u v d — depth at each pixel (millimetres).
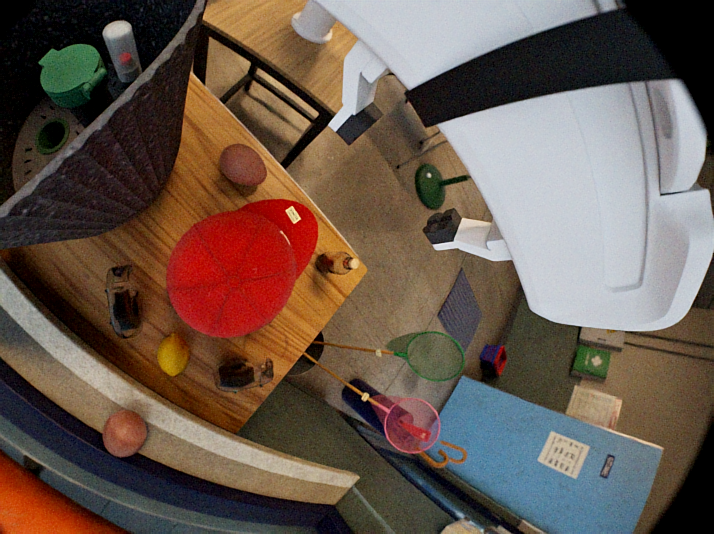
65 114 138
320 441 635
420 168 1558
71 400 181
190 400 322
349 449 729
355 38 481
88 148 62
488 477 1366
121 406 219
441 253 1827
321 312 430
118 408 217
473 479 1439
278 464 347
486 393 1953
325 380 1368
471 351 2372
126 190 136
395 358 1666
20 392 127
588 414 1404
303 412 820
